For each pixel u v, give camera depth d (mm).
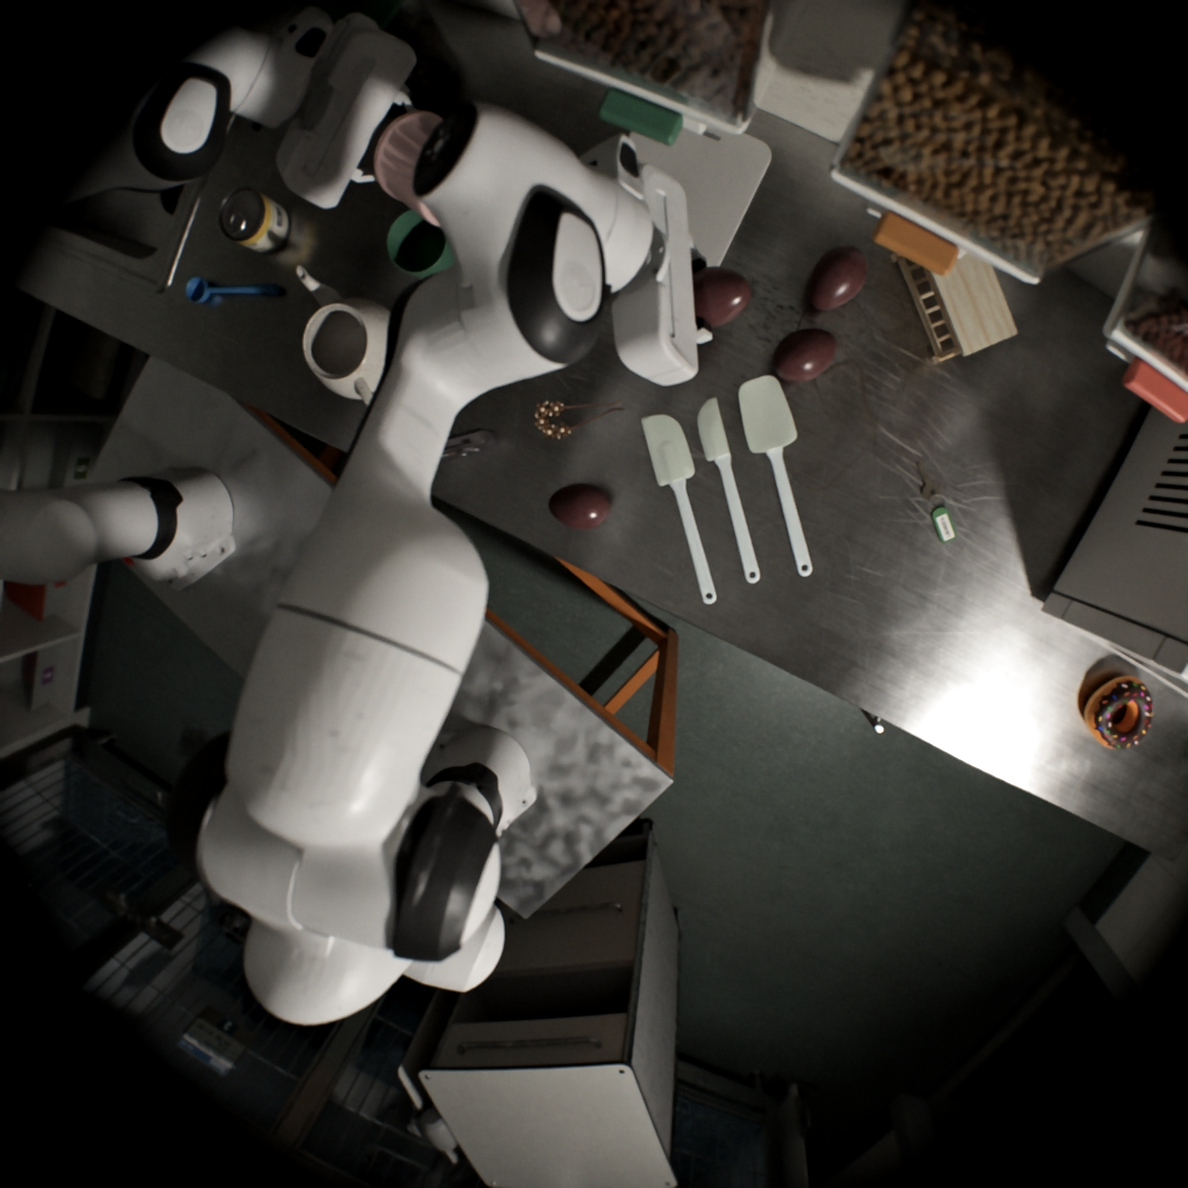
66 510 586
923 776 1723
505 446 776
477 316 382
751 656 1719
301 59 478
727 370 724
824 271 641
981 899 1777
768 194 677
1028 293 659
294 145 558
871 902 1825
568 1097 1035
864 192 390
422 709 301
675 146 663
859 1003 1908
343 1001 356
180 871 1710
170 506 807
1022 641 740
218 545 927
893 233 422
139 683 2027
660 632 1598
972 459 706
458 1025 1200
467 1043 1116
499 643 906
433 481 798
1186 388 384
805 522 747
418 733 303
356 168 620
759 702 1742
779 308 702
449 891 325
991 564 727
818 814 1788
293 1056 1896
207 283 773
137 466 931
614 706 1654
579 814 946
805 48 519
